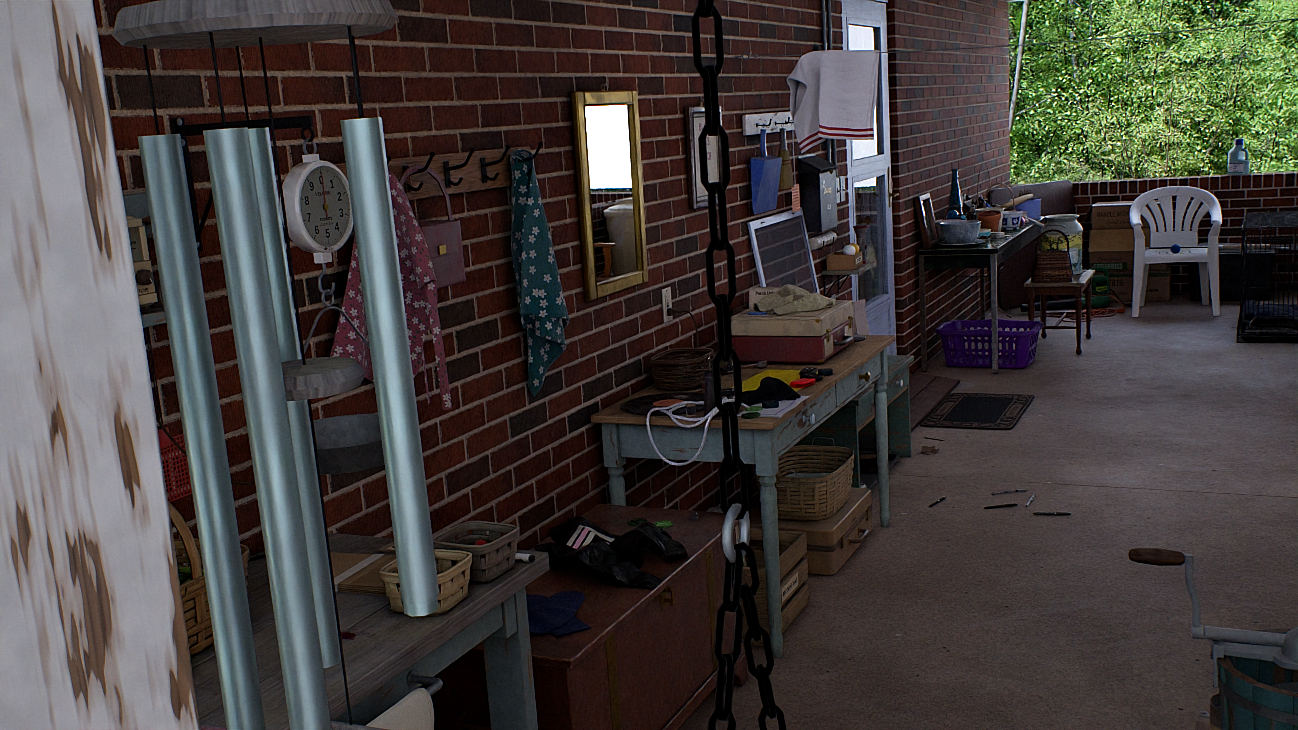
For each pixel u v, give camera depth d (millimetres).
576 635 2850
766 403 3821
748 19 5094
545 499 3699
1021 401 6802
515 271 3484
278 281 571
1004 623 3997
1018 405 6719
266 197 564
